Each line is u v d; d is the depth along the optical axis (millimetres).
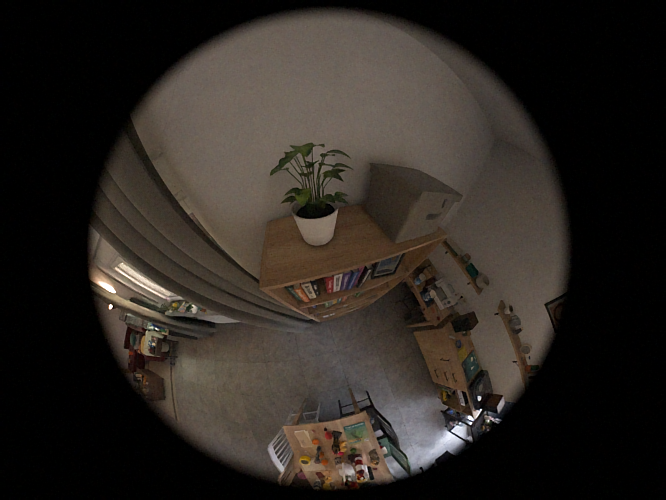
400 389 867
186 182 202
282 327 844
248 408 594
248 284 328
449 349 692
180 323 722
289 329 989
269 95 138
